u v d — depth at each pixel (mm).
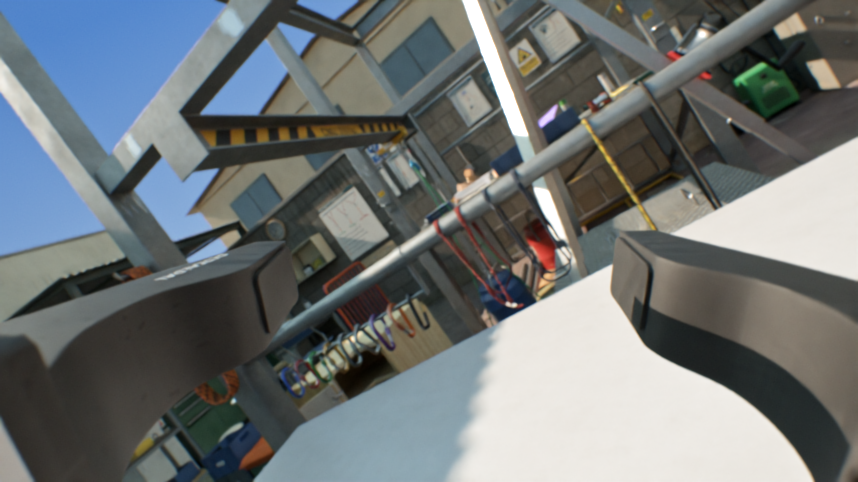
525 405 584
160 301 78
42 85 1307
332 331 5993
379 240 5323
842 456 54
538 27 4130
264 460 3085
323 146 1820
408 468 629
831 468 56
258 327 95
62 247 5651
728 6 3655
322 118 1846
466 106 4549
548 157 894
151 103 1145
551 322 771
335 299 1167
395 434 761
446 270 3049
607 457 415
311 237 5378
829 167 645
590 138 859
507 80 1417
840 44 3061
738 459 332
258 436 3456
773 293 67
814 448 61
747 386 74
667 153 3849
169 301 80
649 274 85
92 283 4722
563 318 755
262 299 94
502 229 4824
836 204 550
